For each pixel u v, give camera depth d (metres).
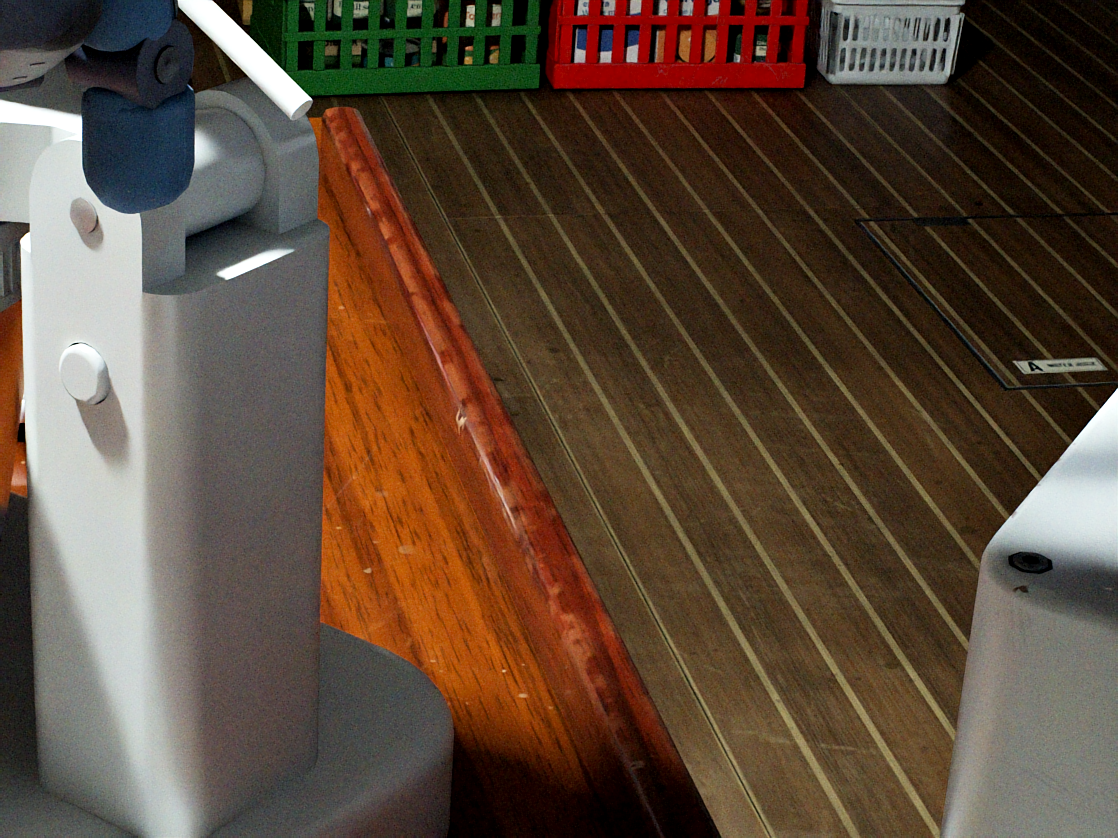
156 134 0.399
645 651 2.285
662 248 3.135
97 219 0.575
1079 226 3.294
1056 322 3.007
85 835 0.636
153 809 0.631
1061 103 3.740
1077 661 0.308
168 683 0.615
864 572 2.438
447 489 0.905
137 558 0.603
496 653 0.808
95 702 0.629
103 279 0.580
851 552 2.472
